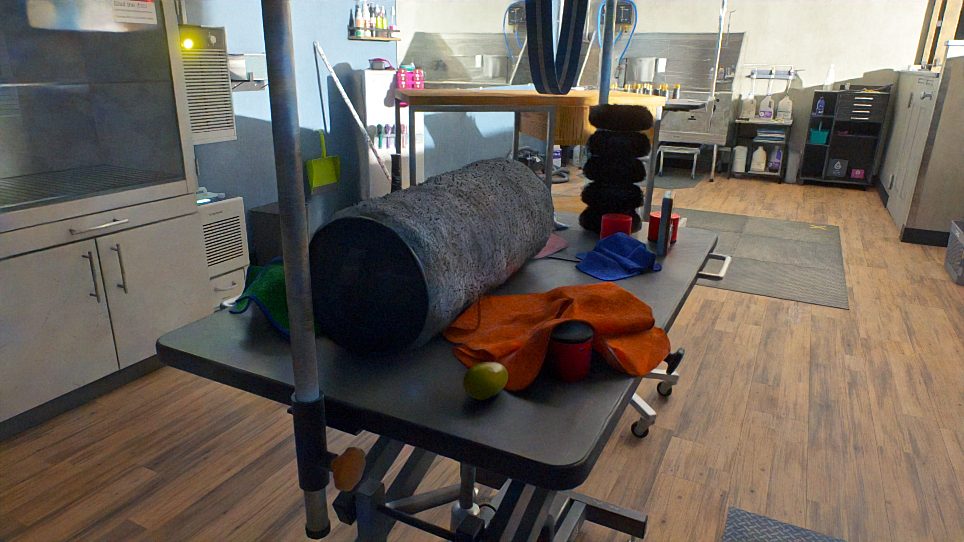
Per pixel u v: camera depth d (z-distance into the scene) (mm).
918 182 4092
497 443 625
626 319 877
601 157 1349
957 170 3982
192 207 2299
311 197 3758
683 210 4961
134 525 1576
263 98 3306
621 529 1515
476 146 5552
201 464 1814
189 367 802
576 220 1494
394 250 722
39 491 1691
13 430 1925
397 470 1804
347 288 723
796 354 2567
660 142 6353
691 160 6893
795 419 2099
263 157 3372
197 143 2749
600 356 812
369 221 722
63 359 1967
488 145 5760
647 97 2530
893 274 3568
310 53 3559
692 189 5831
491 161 1089
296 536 1550
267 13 549
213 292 2822
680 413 2122
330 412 705
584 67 6604
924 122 4194
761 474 1815
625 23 6714
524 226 975
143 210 2127
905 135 4889
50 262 1885
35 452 1855
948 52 3839
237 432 1970
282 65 563
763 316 2945
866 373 2420
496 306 963
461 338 851
